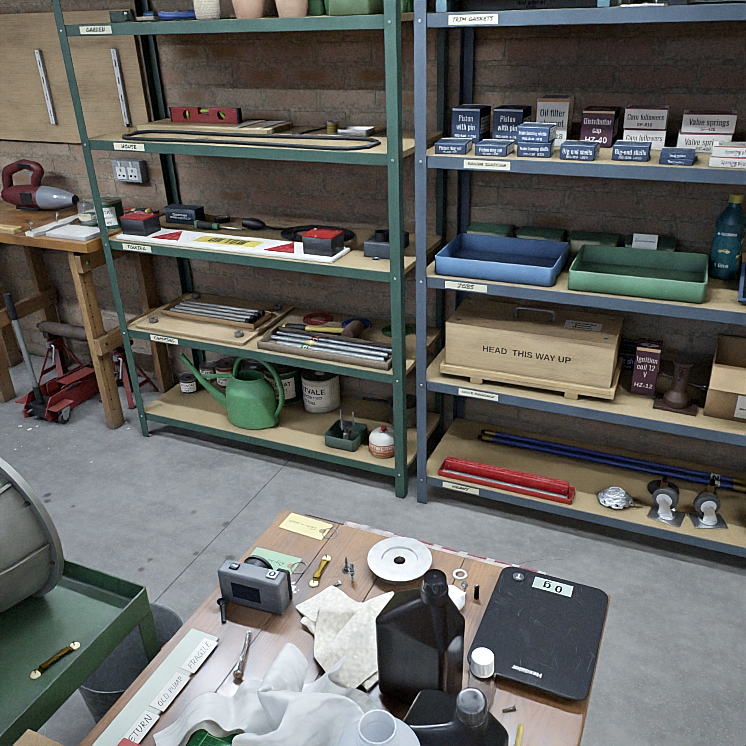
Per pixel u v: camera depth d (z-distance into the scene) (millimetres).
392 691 975
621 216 2317
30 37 2942
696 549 2336
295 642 1085
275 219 2861
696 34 2024
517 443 2674
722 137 1906
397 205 2139
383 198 2631
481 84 2316
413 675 936
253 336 2713
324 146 2170
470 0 1964
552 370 2225
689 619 2077
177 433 3089
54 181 3255
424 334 2292
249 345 2666
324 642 1067
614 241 2244
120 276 3343
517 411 2785
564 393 2262
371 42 2405
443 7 1878
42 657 1049
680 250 2286
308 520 1338
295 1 2051
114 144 2475
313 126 2620
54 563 1088
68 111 3026
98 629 1093
